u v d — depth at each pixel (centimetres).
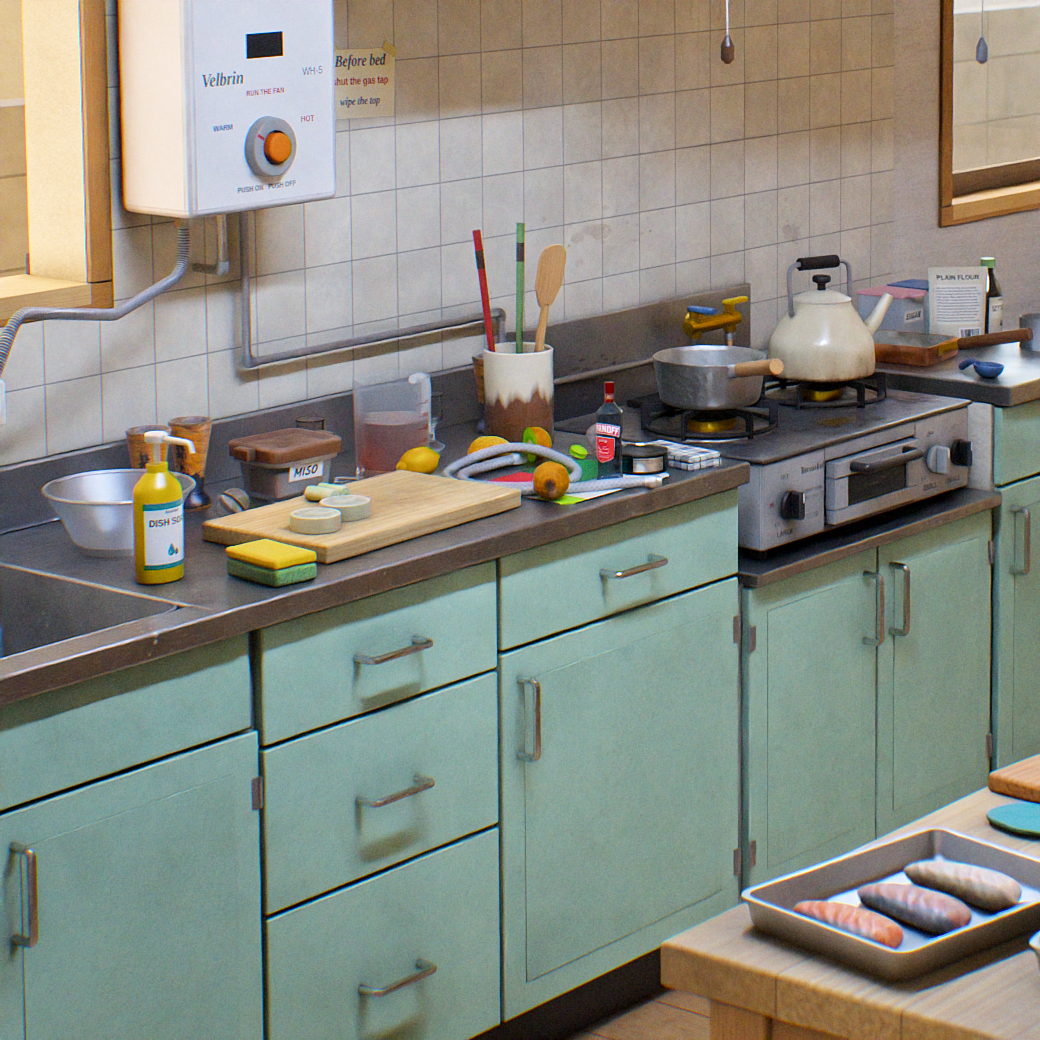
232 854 395.2
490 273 510.6
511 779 439.5
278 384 472.5
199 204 434.1
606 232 534.6
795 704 495.9
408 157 492.1
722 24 556.9
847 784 510.0
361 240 484.9
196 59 431.5
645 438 501.9
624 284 539.8
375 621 413.7
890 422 515.2
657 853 468.9
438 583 423.4
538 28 515.5
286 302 472.5
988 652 543.6
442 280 501.1
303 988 408.1
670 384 503.0
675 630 468.1
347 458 479.0
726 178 561.7
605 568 453.2
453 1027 433.6
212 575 406.2
